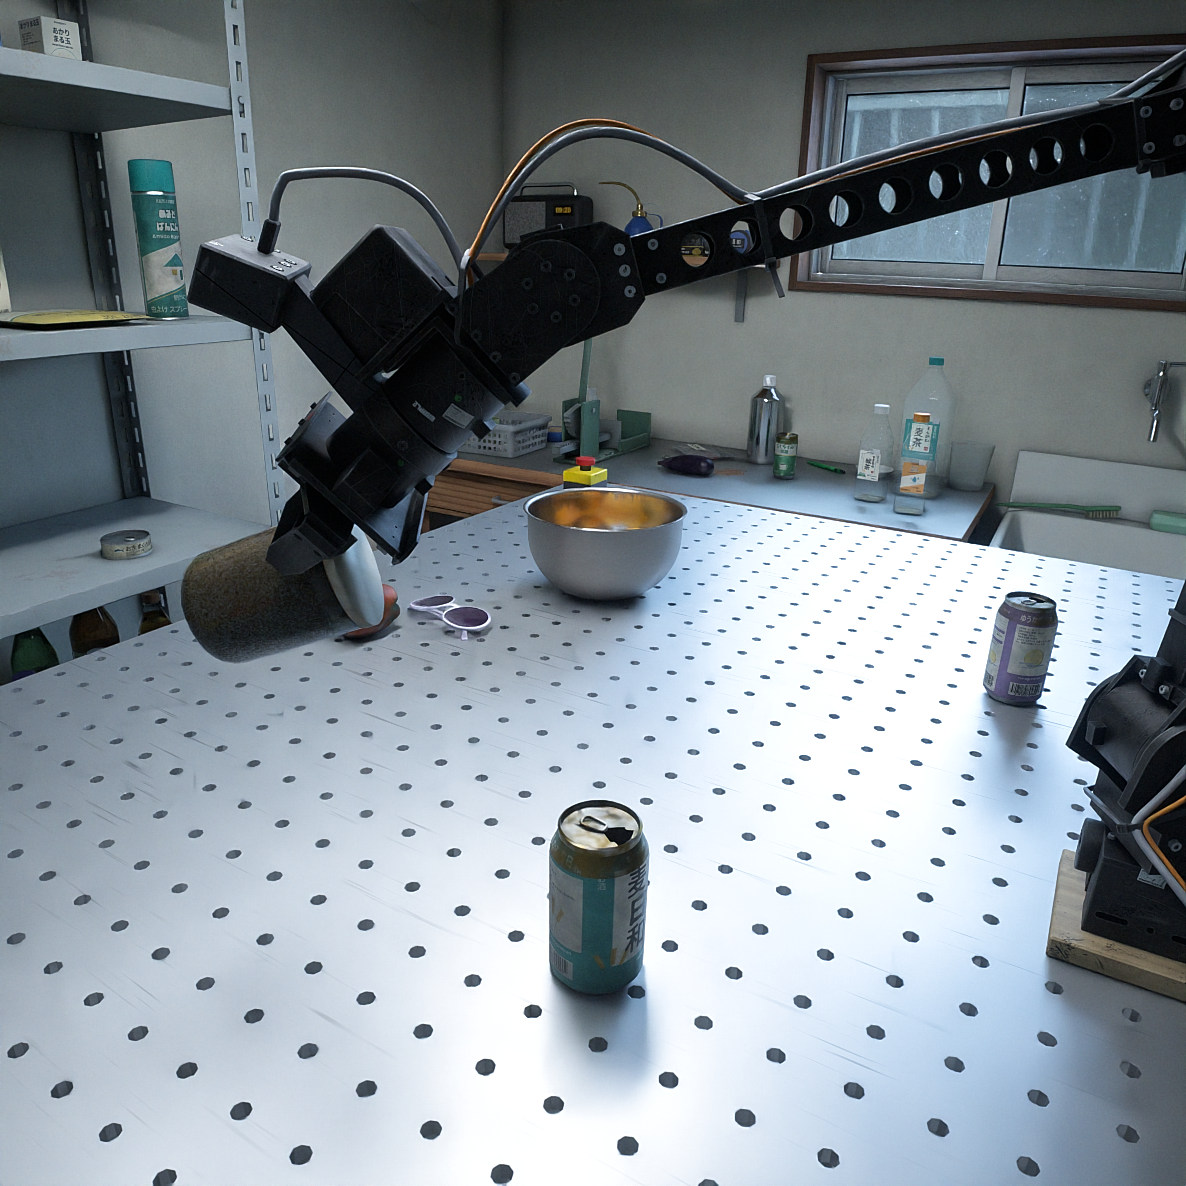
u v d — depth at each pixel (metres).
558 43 2.326
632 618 1.208
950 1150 0.475
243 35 1.259
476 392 0.486
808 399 2.278
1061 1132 0.484
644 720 0.938
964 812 0.787
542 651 1.098
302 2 1.821
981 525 2.151
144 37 1.547
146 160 1.259
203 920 0.633
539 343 0.464
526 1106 0.499
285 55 1.814
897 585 1.362
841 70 2.074
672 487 1.971
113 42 1.501
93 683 0.982
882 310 2.120
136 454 1.701
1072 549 1.982
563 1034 0.548
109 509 1.628
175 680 0.996
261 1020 0.550
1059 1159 0.469
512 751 0.872
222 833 0.732
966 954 0.620
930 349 2.091
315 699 0.963
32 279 1.472
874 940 0.632
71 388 1.573
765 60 2.079
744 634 1.165
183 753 0.849
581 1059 0.531
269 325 0.453
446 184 2.329
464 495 2.281
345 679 1.011
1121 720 0.576
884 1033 0.555
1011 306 1.974
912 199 0.452
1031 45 1.794
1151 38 1.686
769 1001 0.577
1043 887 0.690
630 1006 0.571
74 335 1.144
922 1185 0.455
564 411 2.151
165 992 0.568
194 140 1.679
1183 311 1.799
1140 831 0.539
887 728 0.932
